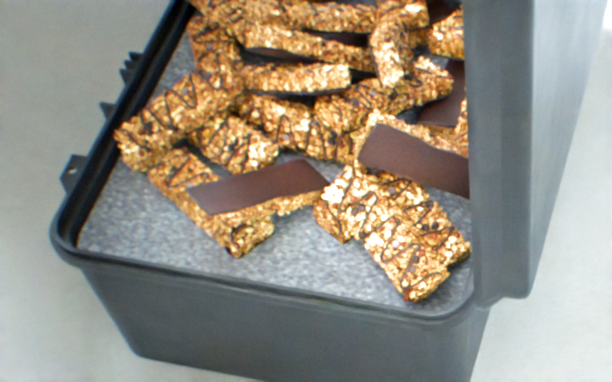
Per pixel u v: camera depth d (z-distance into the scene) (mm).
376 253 843
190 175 890
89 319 1001
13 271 1027
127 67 955
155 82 960
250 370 947
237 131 892
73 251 847
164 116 896
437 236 854
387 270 843
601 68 1150
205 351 937
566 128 831
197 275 838
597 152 1095
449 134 917
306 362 917
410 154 845
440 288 857
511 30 614
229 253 870
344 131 873
